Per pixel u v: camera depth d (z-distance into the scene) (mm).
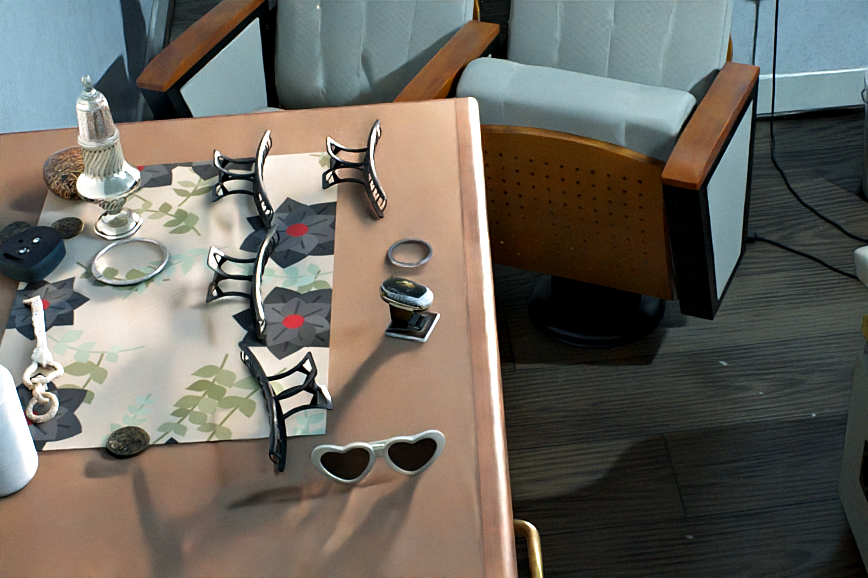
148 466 954
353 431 969
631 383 2608
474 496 918
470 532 895
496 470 934
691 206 2254
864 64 3200
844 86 3211
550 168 2447
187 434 974
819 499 2366
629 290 2620
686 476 2426
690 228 2303
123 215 1152
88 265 1124
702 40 2485
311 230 1141
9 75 2110
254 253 1123
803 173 3070
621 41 2531
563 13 2562
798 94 3213
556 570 2289
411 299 1019
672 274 2535
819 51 3172
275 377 981
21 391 1016
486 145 2470
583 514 2376
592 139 2386
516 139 2437
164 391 1008
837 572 2246
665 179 2223
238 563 886
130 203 1185
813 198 3000
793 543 2298
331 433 968
